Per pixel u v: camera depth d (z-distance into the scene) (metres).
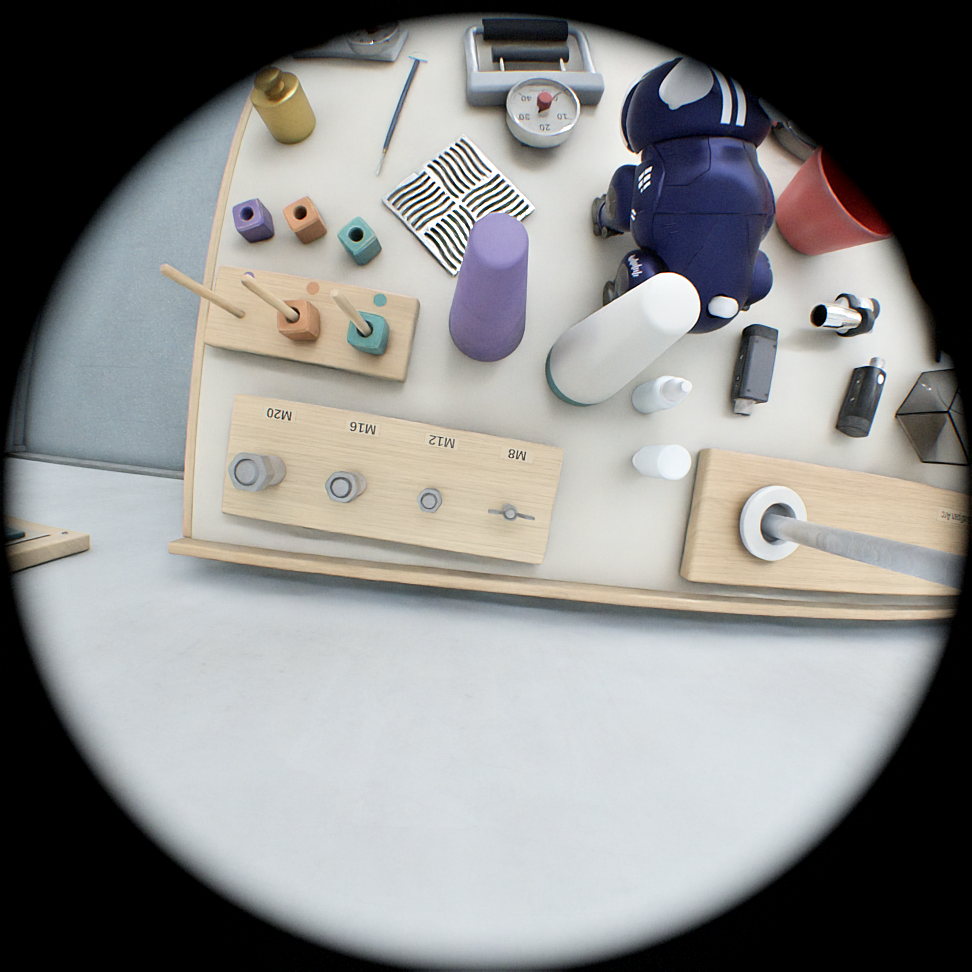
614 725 0.243
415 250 0.377
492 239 0.227
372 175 0.368
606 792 0.187
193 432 0.385
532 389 0.394
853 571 0.402
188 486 0.389
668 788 0.191
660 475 0.331
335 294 0.256
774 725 0.249
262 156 0.360
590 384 0.324
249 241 0.364
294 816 0.151
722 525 0.390
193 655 0.256
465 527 0.377
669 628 0.416
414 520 0.374
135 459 1.115
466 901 0.126
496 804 0.174
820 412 0.408
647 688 0.291
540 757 0.209
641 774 0.201
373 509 0.372
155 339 1.084
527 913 0.123
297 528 0.398
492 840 0.154
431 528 0.376
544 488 0.376
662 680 0.305
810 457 0.412
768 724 0.251
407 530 0.375
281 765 0.178
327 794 0.166
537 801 0.178
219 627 0.300
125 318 1.073
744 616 0.475
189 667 0.241
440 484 0.372
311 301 0.358
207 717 0.200
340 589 0.419
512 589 0.389
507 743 0.218
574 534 0.409
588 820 0.169
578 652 0.340
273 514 0.369
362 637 0.321
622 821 0.169
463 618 0.384
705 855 0.149
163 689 0.214
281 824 0.146
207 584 0.379
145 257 1.058
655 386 0.348
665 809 0.177
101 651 0.234
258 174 0.362
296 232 0.347
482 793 0.180
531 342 0.390
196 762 0.168
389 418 0.366
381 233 0.374
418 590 0.445
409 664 0.290
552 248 0.382
